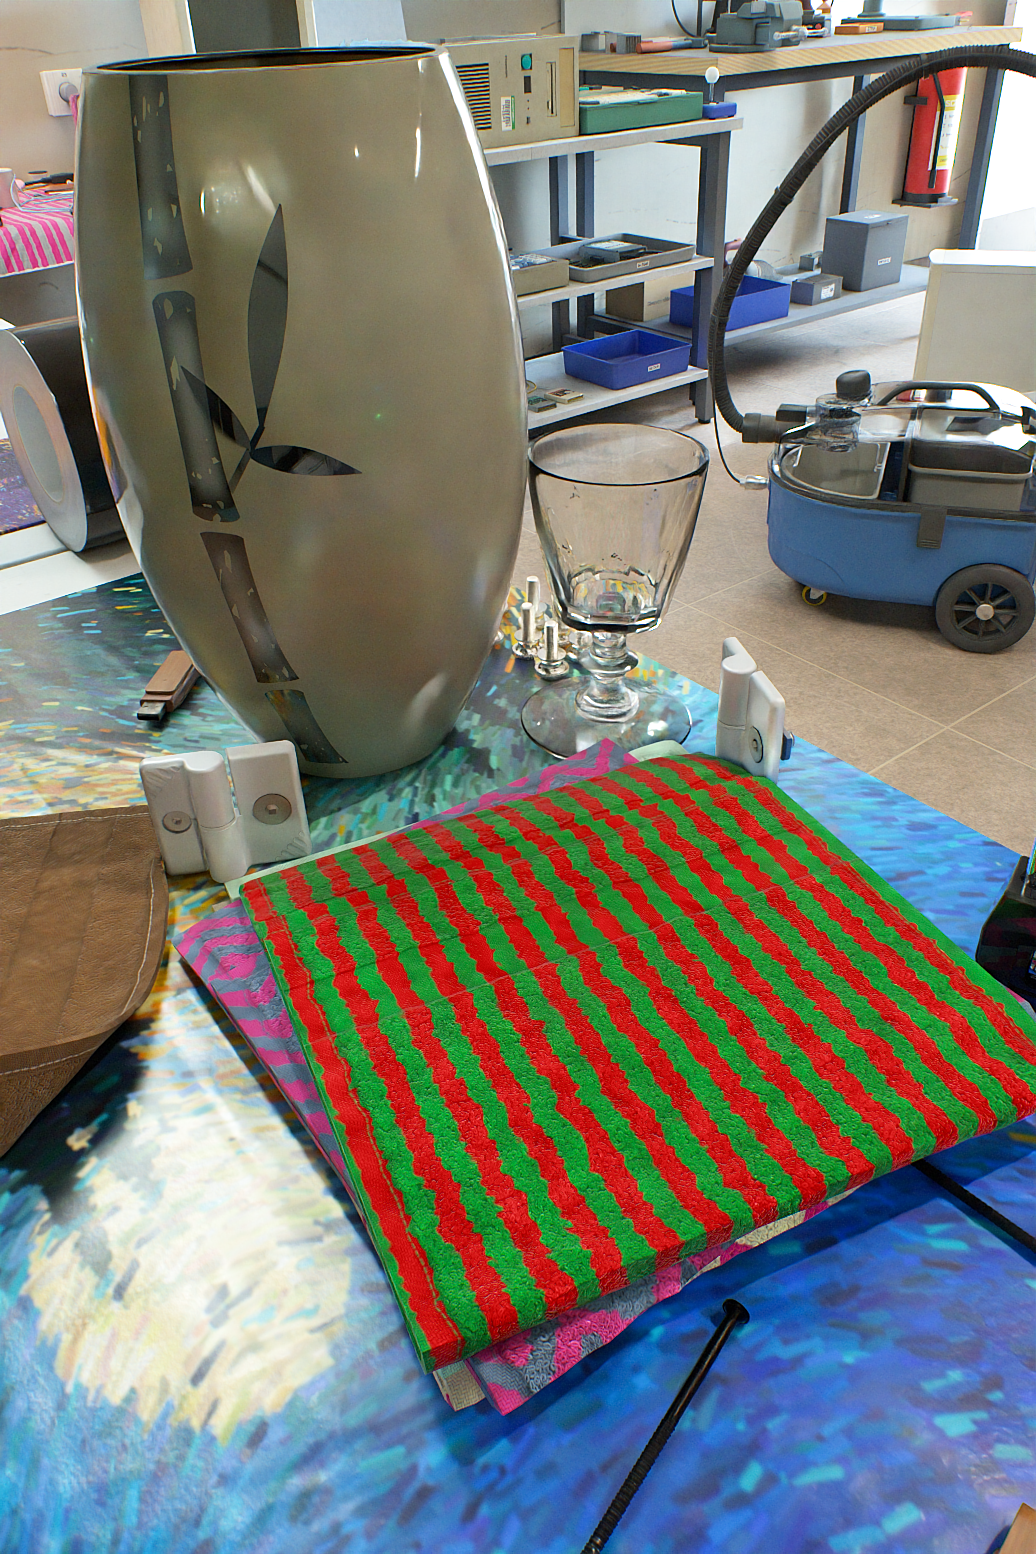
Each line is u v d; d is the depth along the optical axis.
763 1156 0.343
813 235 4.138
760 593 2.336
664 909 0.436
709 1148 0.347
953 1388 0.317
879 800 0.540
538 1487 0.300
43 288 2.670
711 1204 0.328
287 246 0.399
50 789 0.572
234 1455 0.310
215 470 0.436
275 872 0.488
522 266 2.686
